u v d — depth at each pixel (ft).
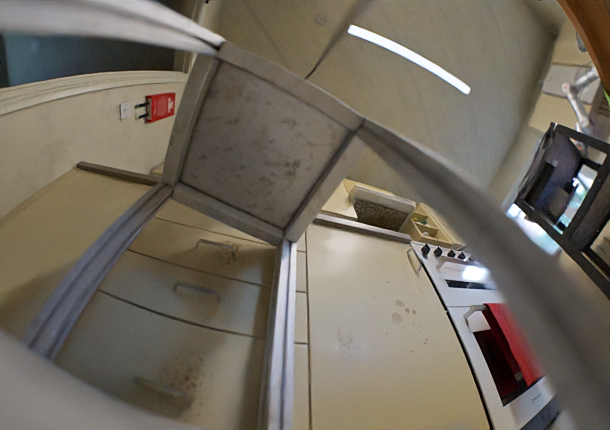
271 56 5.331
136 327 0.968
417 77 5.476
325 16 4.527
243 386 0.922
